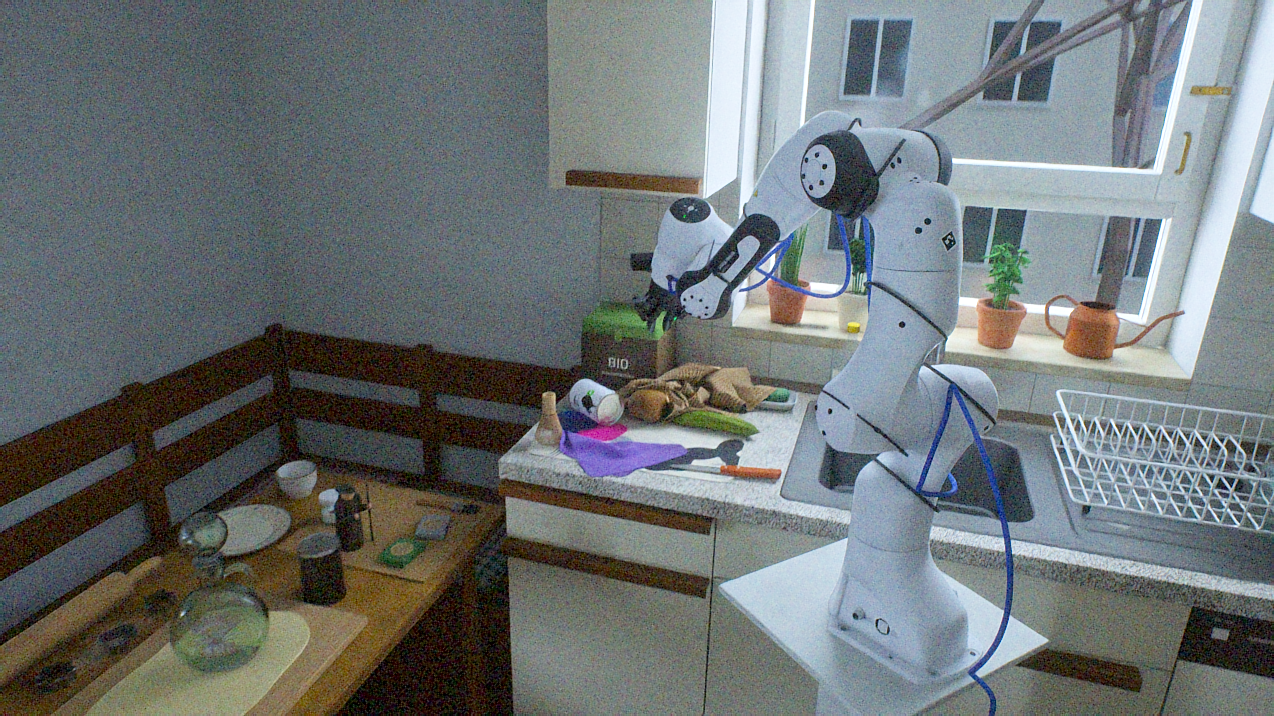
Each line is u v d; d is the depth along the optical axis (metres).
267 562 1.621
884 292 1.058
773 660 1.650
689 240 1.425
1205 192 1.826
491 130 2.093
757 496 1.562
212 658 1.285
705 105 1.583
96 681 1.291
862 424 1.051
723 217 1.973
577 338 2.211
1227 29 1.703
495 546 2.095
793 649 1.156
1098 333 1.848
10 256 1.742
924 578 1.144
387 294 2.357
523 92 2.034
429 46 2.072
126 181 1.980
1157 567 1.370
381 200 2.262
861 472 1.178
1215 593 1.317
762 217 1.251
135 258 2.031
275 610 1.460
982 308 1.912
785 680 1.657
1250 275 1.673
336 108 2.212
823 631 1.193
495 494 2.411
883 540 1.138
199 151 2.174
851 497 1.561
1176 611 1.366
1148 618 1.384
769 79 2.034
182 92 2.100
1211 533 1.479
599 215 2.077
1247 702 1.378
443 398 2.415
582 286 2.156
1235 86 1.727
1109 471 1.633
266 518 1.753
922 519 1.126
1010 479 1.781
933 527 1.472
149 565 1.544
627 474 1.630
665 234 1.441
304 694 1.296
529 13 1.965
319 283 2.420
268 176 2.353
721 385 1.924
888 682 1.099
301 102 2.240
